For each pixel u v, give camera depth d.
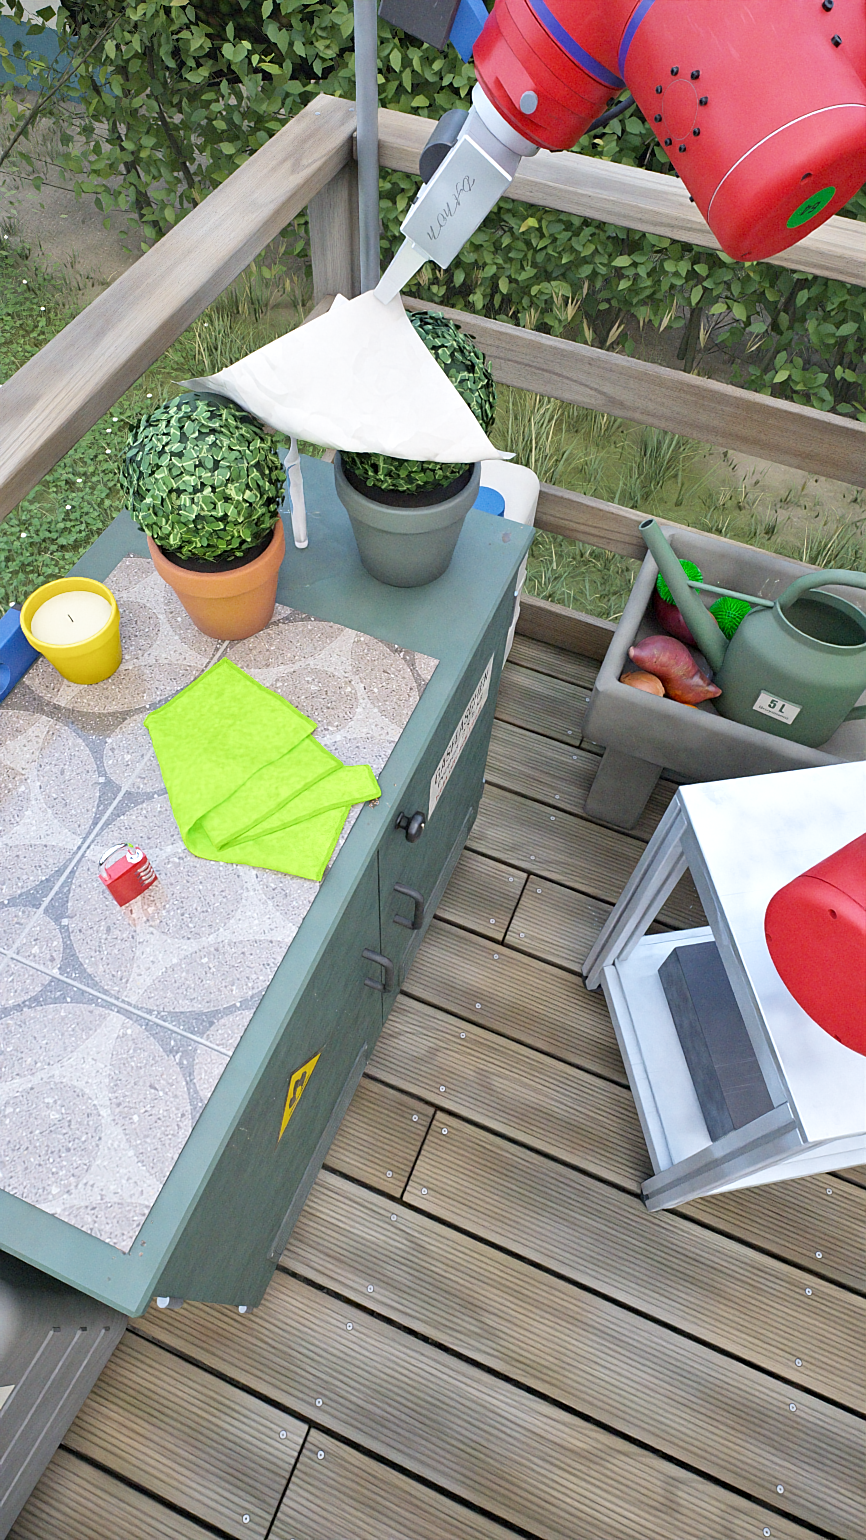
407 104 2.570
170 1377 1.224
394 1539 1.143
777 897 0.717
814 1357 1.262
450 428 0.764
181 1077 0.714
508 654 1.900
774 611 1.302
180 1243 0.711
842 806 1.004
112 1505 1.151
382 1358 1.245
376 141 1.187
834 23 0.493
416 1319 1.270
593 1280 1.303
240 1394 1.217
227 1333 1.254
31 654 0.917
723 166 0.509
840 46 0.495
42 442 0.865
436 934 1.570
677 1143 1.263
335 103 1.245
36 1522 1.140
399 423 0.764
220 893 0.797
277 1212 1.103
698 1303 1.292
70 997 0.744
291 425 0.775
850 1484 1.188
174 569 0.840
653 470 2.892
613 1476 1.185
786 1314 1.289
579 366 1.379
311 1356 1.243
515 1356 1.251
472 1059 1.461
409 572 0.967
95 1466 1.177
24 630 0.848
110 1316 1.145
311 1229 1.325
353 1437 1.198
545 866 1.646
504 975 1.536
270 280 3.347
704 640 1.406
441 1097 1.429
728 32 0.487
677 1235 1.337
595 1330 1.271
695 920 1.600
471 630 0.967
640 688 1.399
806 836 0.982
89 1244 0.653
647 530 1.308
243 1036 0.735
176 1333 1.252
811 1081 0.846
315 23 2.471
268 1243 1.122
